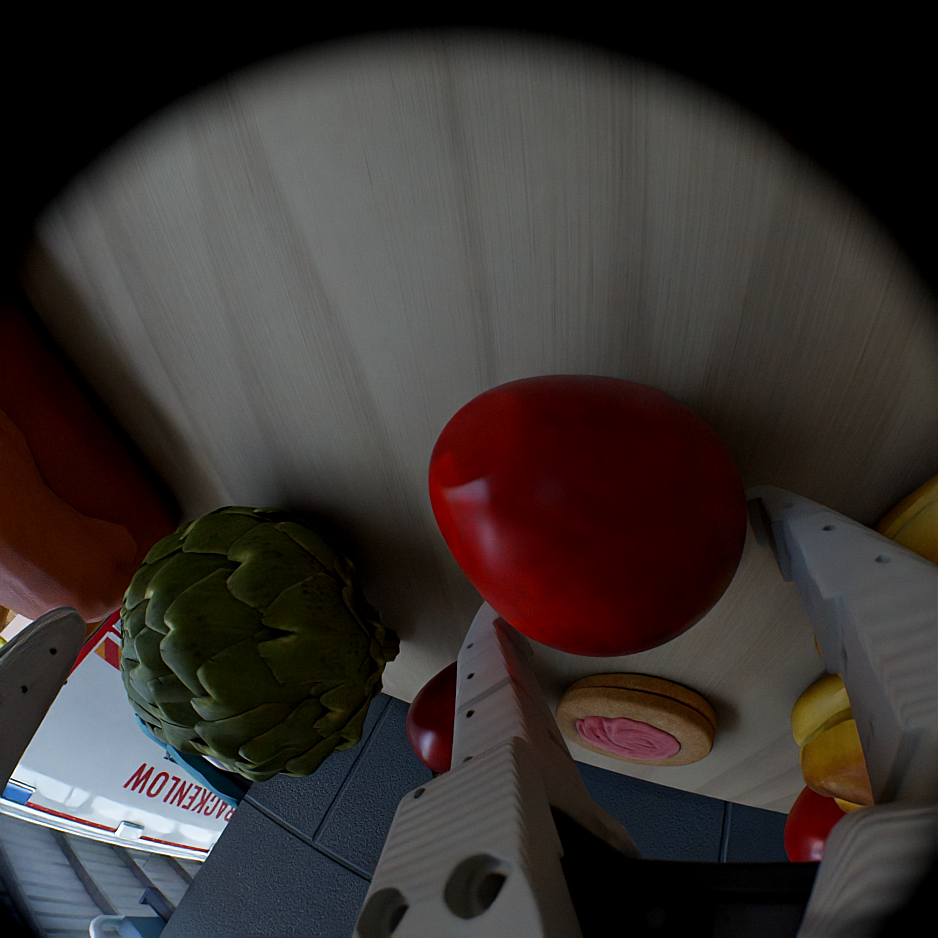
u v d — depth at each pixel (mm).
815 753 88
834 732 82
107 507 160
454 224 60
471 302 71
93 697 1986
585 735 169
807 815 126
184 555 111
